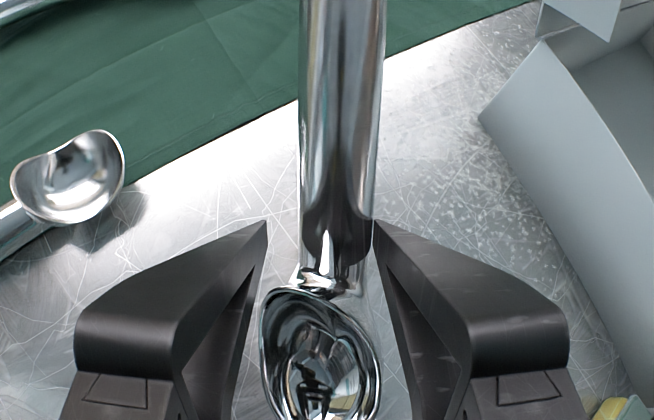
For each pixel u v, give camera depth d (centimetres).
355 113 12.3
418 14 28.8
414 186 24.6
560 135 21.2
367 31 11.7
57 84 23.4
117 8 25.8
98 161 21.4
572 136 20.4
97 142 21.0
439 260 10.3
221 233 22.2
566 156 21.4
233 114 24.3
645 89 30.4
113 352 6.8
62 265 20.4
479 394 6.8
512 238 24.5
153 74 24.5
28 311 19.2
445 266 9.9
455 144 25.9
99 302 7.6
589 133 19.3
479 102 27.2
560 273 24.2
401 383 21.0
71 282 20.2
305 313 16.0
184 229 22.0
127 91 23.9
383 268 13.4
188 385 10.1
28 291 19.6
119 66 24.4
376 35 11.9
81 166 21.3
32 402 17.7
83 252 20.8
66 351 19.0
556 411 6.4
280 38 26.5
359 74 11.9
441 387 10.2
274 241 22.5
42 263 20.2
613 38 26.6
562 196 22.9
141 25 25.5
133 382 6.8
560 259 24.5
